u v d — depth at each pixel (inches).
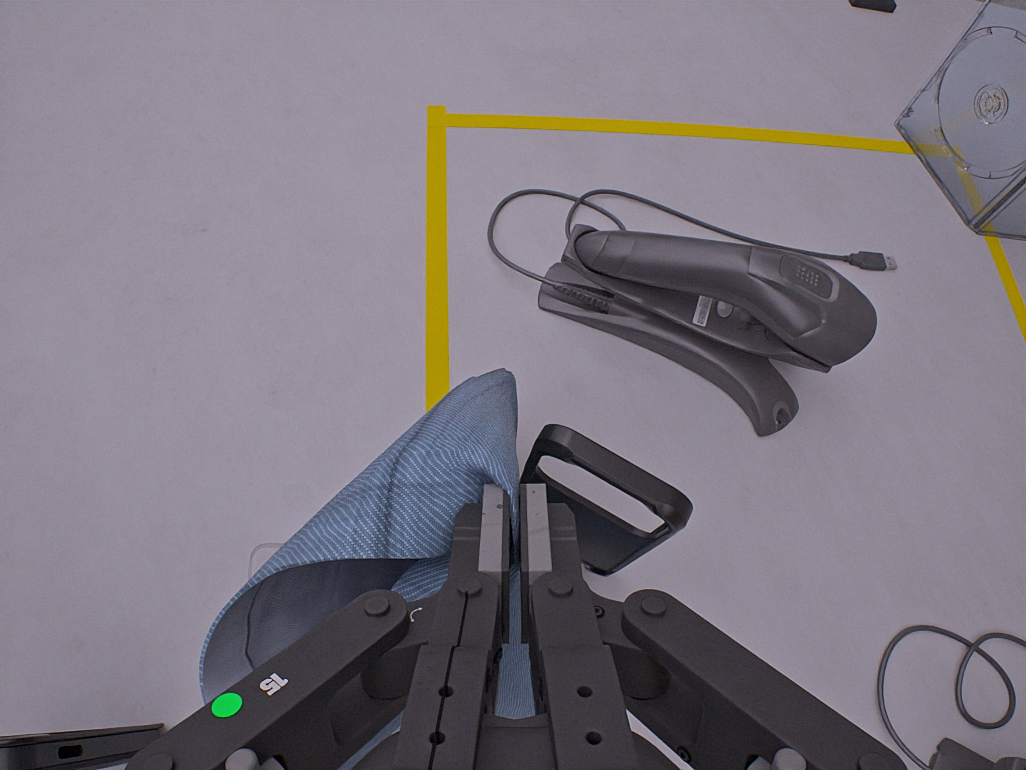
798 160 23.89
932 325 21.41
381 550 6.50
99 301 18.70
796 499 18.34
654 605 5.07
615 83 24.52
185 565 16.00
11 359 17.68
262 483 17.05
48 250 19.24
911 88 26.68
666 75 25.03
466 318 19.65
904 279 22.09
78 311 18.50
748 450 18.81
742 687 4.40
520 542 6.53
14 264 18.93
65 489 16.40
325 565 8.98
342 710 5.15
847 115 25.33
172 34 23.56
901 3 29.54
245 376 18.21
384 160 21.84
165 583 15.76
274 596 8.00
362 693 5.31
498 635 5.44
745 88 25.25
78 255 19.27
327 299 19.46
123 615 15.34
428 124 22.67
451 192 21.54
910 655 16.79
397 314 19.48
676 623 4.97
